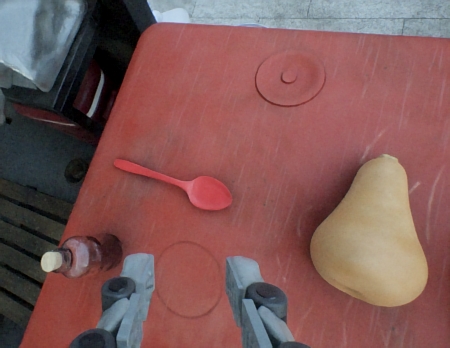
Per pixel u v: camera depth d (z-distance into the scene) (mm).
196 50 327
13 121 1220
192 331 249
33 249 966
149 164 309
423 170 221
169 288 266
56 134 1110
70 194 1008
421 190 218
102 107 719
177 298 261
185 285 262
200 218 273
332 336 214
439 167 218
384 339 203
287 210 248
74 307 296
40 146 1123
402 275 160
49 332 298
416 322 199
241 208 262
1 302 954
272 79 284
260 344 69
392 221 177
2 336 951
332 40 274
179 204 285
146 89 338
